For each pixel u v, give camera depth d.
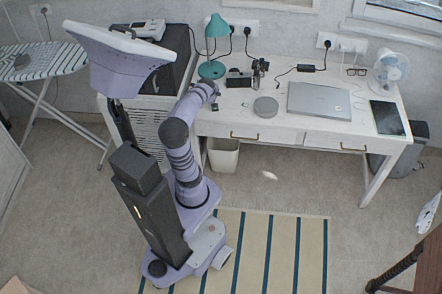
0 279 1.753
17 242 1.927
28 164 2.235
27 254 1.879
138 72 0.936
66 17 1.753
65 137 2.479
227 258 1.860
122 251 1.923
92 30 0.796
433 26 1.484
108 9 1.697
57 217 2.055
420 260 1.135
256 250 1.919
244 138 1.570
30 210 2.081
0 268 1.800
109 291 1.765
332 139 1.540
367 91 1.653
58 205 2.111
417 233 1.926
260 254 1.903
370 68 1.774
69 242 1.948
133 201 1.108
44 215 2.061
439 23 1.468
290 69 1.754
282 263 1.864
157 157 2.163
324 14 1.566
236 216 2.057
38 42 1.927
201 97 1.176
